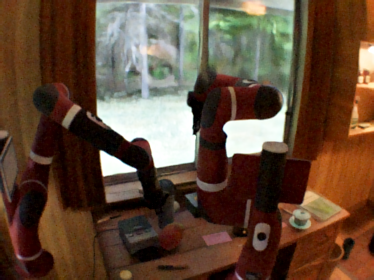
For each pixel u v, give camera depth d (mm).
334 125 2059
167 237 1243
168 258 1237
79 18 1128
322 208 1597
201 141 911
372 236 2169
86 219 1566
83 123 951
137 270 1154
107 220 1470
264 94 836
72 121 943
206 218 1047
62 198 1362
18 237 963
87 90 1269
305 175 900
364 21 1612
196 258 1244
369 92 2289
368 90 2272
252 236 960
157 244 1278
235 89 846
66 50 1161
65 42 1148
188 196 1595
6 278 1381
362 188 2801
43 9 1045
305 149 1992
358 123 2267
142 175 1174
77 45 1176
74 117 943
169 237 1244
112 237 1347
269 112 845
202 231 1429
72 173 1356
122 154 1006
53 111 925
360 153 2540
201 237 1384
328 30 1727
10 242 1394
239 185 958
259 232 939
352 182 2645
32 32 1126
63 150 1298
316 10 1648
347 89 1894
